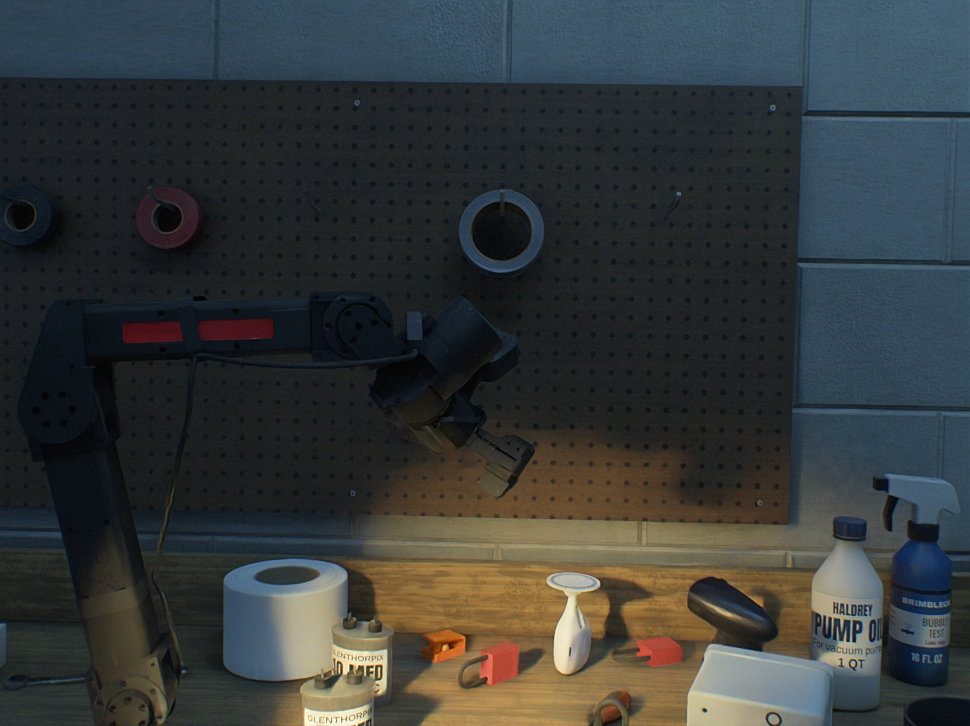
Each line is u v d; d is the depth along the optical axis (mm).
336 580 1164
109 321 764
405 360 785
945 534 1290
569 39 1275
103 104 1271
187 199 1248
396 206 1266
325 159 1266
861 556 1062
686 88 1247
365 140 1263
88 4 1292
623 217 1258
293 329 787
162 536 810
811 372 1286
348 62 1284
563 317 1266
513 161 1259
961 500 1287
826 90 1267
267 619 1105
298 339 788
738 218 1253
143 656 782
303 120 1264
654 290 1261
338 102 1262
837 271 1278
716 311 1260
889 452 1287
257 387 1283
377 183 1265
